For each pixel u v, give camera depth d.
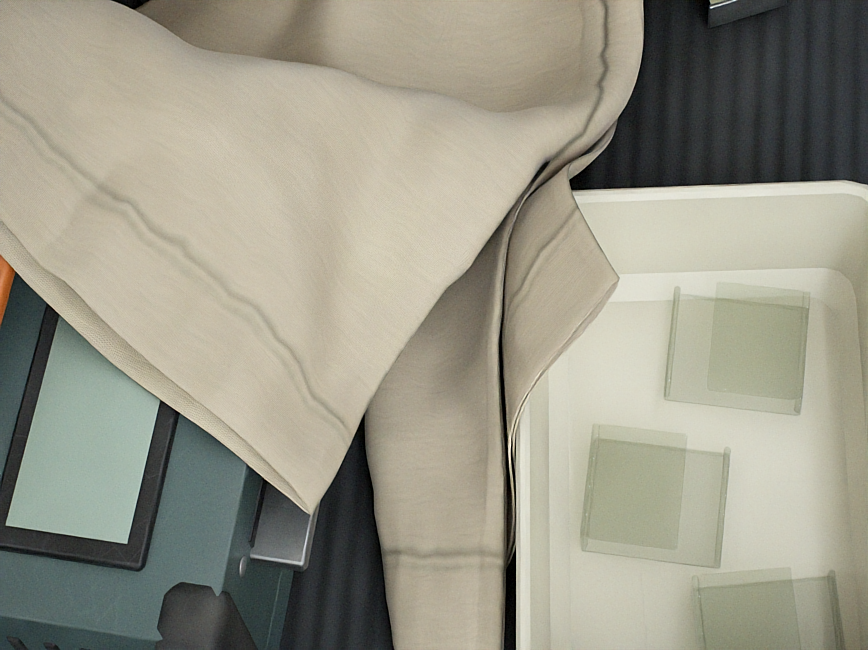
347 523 0.456
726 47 0.498
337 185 0.425
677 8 0.504
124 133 0.417
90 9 0.432
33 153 0.411
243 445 0.397
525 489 0.417
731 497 0.445
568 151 0.446
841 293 0.460
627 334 0.464
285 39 0.495
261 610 0.421
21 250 0.403
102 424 0.401
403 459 0.445
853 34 0.495
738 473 0.447
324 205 0.421
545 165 0.463
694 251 0.458
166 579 0.388
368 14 0.481
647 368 0.460
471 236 0.431
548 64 0.485
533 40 0.490
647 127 0.490
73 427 0.401
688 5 0.504
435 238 0.429
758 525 0.441
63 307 0.404
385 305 0.426
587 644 0.434
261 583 0.418
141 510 0.392
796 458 0.447
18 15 0.423
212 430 0.396
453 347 0.454
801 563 0.437
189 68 0.421
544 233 0.429
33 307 0.416
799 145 0.484
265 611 0.424
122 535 0.390
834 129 0.485
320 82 0.428
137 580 0.389
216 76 0.420
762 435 0.450
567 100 0.459
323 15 0.482
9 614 0.389
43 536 0.392
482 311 0.443
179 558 0.390
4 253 0.401
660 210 0.446
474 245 0.431
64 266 0.403
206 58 0.426
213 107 0.416
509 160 0.433
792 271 0.462
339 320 0.421
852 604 0.432
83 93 0.421
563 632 0.435
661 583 0.438
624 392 0.458
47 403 0.404
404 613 0.434
